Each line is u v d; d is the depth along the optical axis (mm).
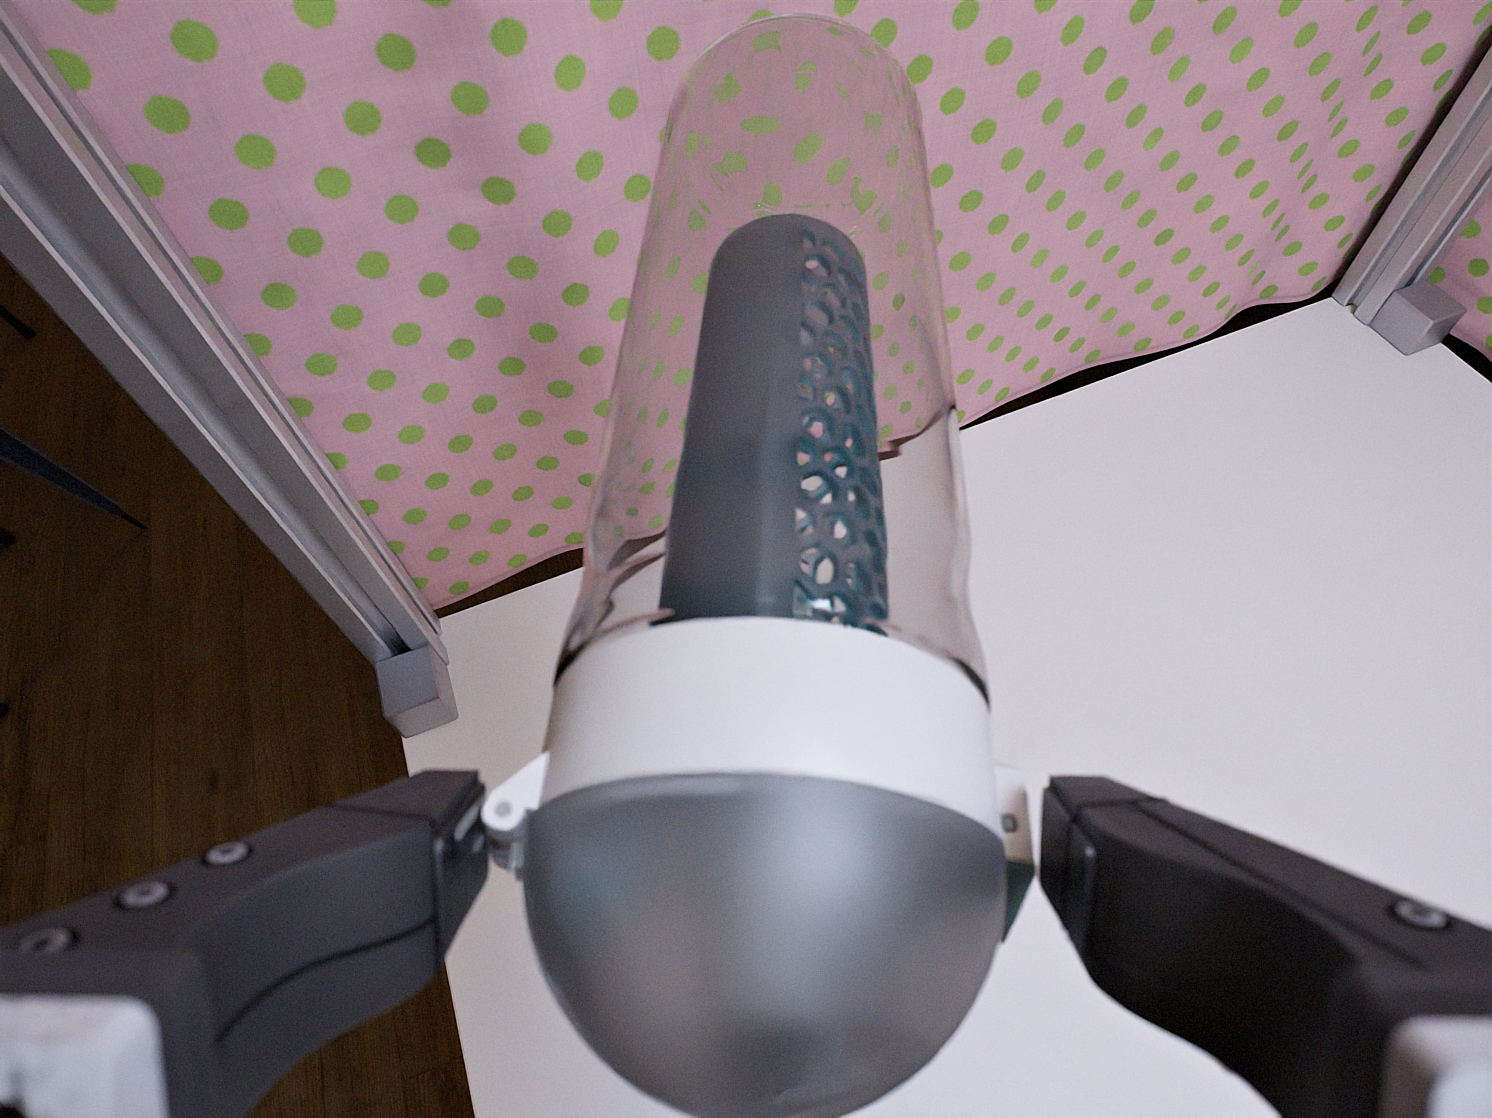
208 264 374
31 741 1392
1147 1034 451
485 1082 455
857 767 110
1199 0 469
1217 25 488
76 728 1401
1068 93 480
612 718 120
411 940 111
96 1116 57
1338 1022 63
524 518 590
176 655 1466
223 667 1449
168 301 329
